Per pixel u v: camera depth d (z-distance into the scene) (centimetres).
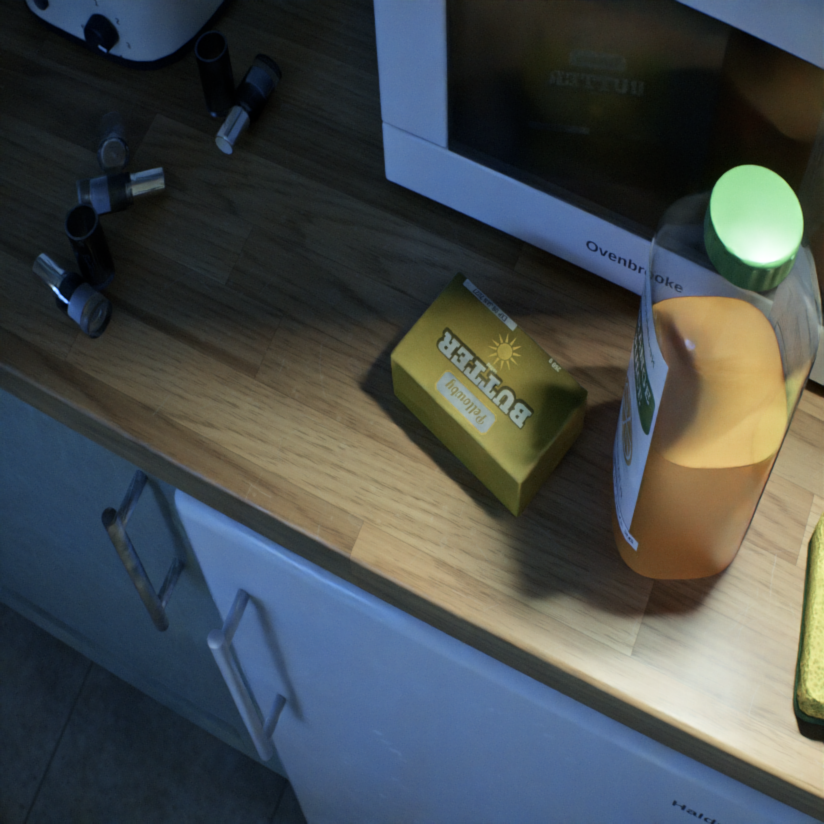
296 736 115.0
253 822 157.0
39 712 162.6
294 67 84.6
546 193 72.8
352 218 80.0
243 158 81.9
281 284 78.3
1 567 140.0
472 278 78.1
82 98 84.4
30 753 160.5
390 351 76.4
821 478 72.7
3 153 82.9
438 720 89.0
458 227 79.5
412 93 71.5
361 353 76.4
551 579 71.0
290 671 98.2
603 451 73.7
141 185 79.5
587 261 75.6
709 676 68.6
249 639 97.0
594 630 69.8
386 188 80.7
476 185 75.2
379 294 77.9
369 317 77.3
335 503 72.9
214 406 75.4
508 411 70.3
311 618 85.0
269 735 104.5
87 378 76.3
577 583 70.8
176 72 84.9
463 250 78.9
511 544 71.8
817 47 54.6
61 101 84.4
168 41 82.4
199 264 79.0
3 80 85.4
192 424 75.0
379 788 115.0
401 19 67.1
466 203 77.1
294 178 81.2
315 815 142.2
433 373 71.3
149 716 162.3
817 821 72.3
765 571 70.8
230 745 145.0
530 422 70.0
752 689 68.3
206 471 73.9
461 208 77.7
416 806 113.5
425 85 70.4
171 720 162.1
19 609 149.3
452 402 70.6
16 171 82.3
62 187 81.6
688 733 67.8
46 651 165.7
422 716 90.1
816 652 65.6
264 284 78.4
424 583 71.1
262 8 86.7
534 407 70.4
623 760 77.1
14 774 159.4
